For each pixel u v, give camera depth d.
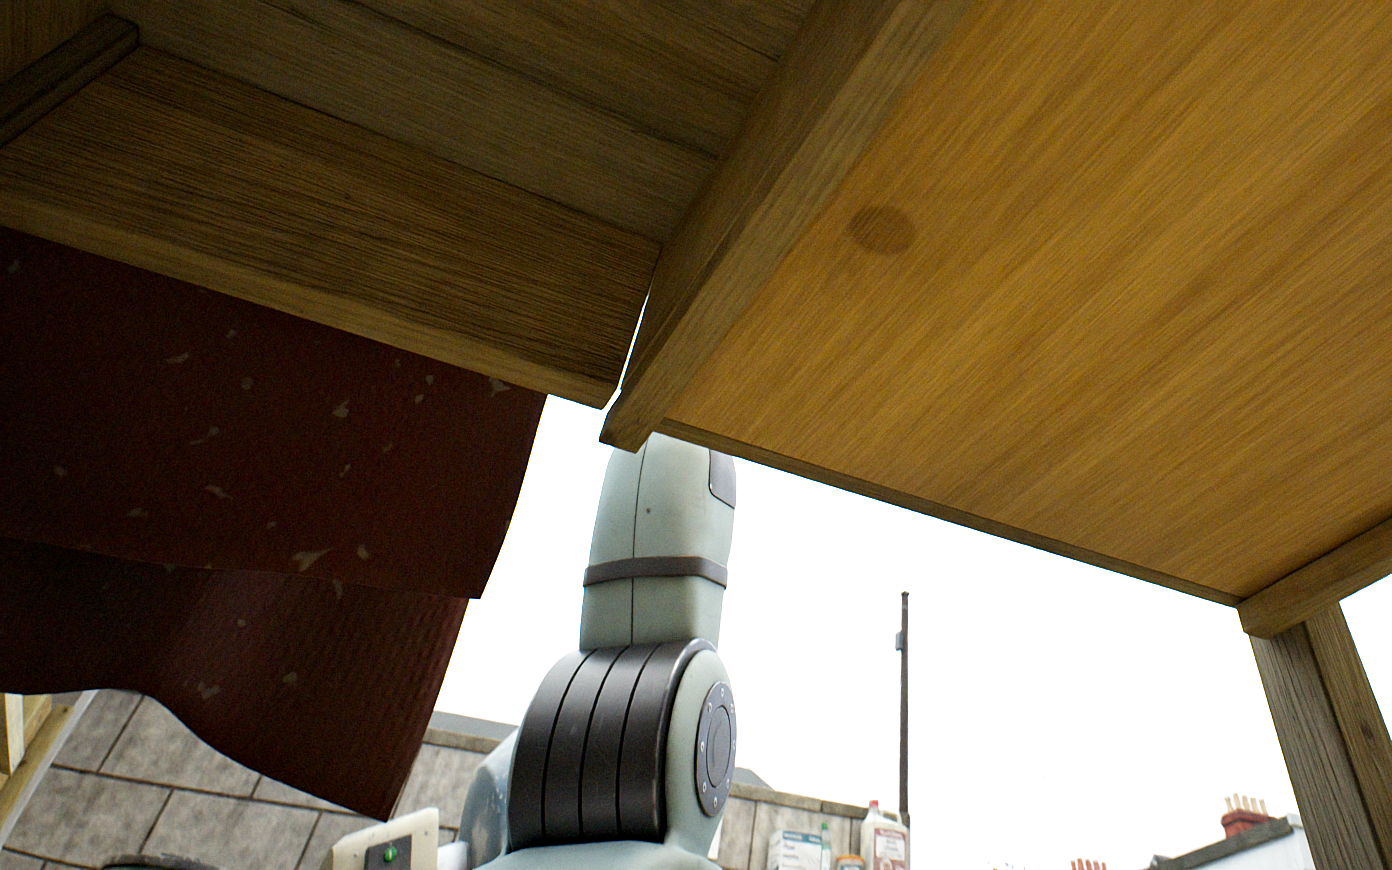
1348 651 0.528
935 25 0.275
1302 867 4.663
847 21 0.320
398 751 0.347
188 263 0.360
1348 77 0.309
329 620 0.362
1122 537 0.498
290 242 0.380
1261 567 0.521
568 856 0.573
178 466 0.336
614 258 0.466
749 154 0.377
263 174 0.396
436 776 3.106
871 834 3.580
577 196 0.471
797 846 3.399
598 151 0.453
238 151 0.397
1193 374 0.409
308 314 0.379
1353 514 0.485
